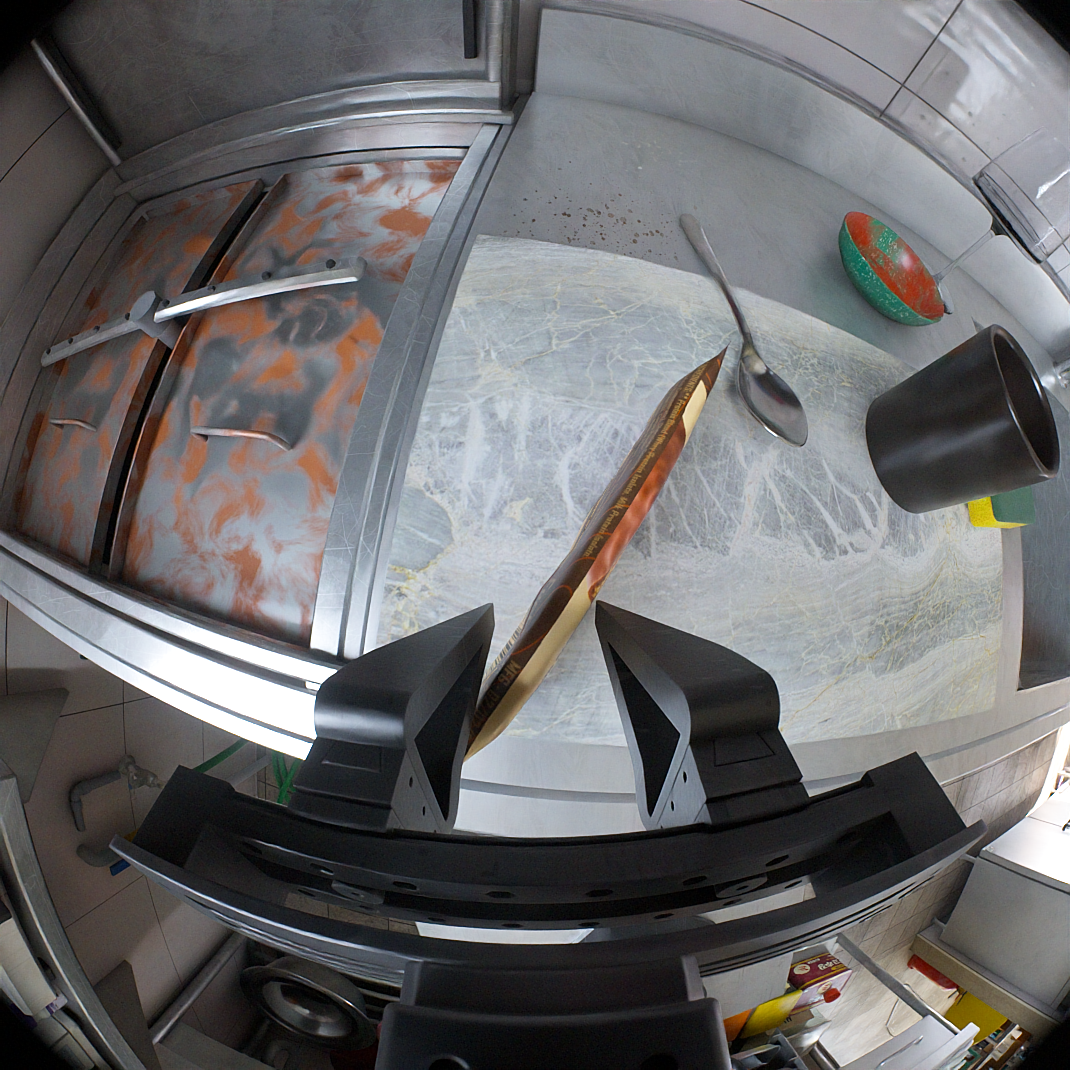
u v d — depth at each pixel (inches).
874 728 7.13
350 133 10.59
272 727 6.78
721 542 7.57
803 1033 17.67
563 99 10.30
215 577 9.60
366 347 11.08
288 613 9.65
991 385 4.38
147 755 18.70
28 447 9.02
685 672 2.99
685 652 3.40
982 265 10.40
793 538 7.71
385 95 9.20
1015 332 11.31
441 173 12.73
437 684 3.28
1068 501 11.73
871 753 7.08
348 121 9.51
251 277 9.04
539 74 9.50
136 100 5.39
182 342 10.32
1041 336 11.36
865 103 7.05
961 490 6.06
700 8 5.86
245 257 11.52
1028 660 13.35
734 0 5.11
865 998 29.38
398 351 8.26
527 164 9.24
